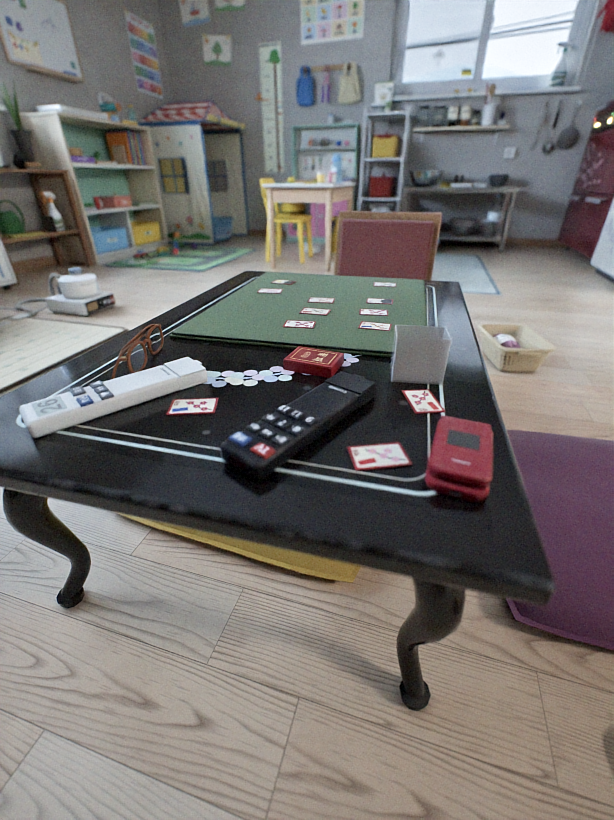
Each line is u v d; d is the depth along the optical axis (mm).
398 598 564
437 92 3158
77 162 2523
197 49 3435
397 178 3482
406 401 459
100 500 332
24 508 449
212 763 405
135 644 509
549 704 450
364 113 3038
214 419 427
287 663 489
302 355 539
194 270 2552
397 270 1440
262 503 316
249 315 721
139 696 458
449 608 338
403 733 427
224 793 385
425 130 3143
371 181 3280
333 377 470
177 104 3336
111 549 640
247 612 546
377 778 395
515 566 264
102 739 423
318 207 3492
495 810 374
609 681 470
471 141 3202
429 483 327
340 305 775
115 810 375
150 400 464
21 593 573
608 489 685
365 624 531
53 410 405
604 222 2460
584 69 2812
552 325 1599
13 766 404
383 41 3052
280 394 475
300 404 415
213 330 650
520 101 2996
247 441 354
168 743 420
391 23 2987
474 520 300
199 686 467
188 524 317
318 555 295
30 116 2364
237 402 459
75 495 338
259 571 603
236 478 342
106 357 576
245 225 4055
